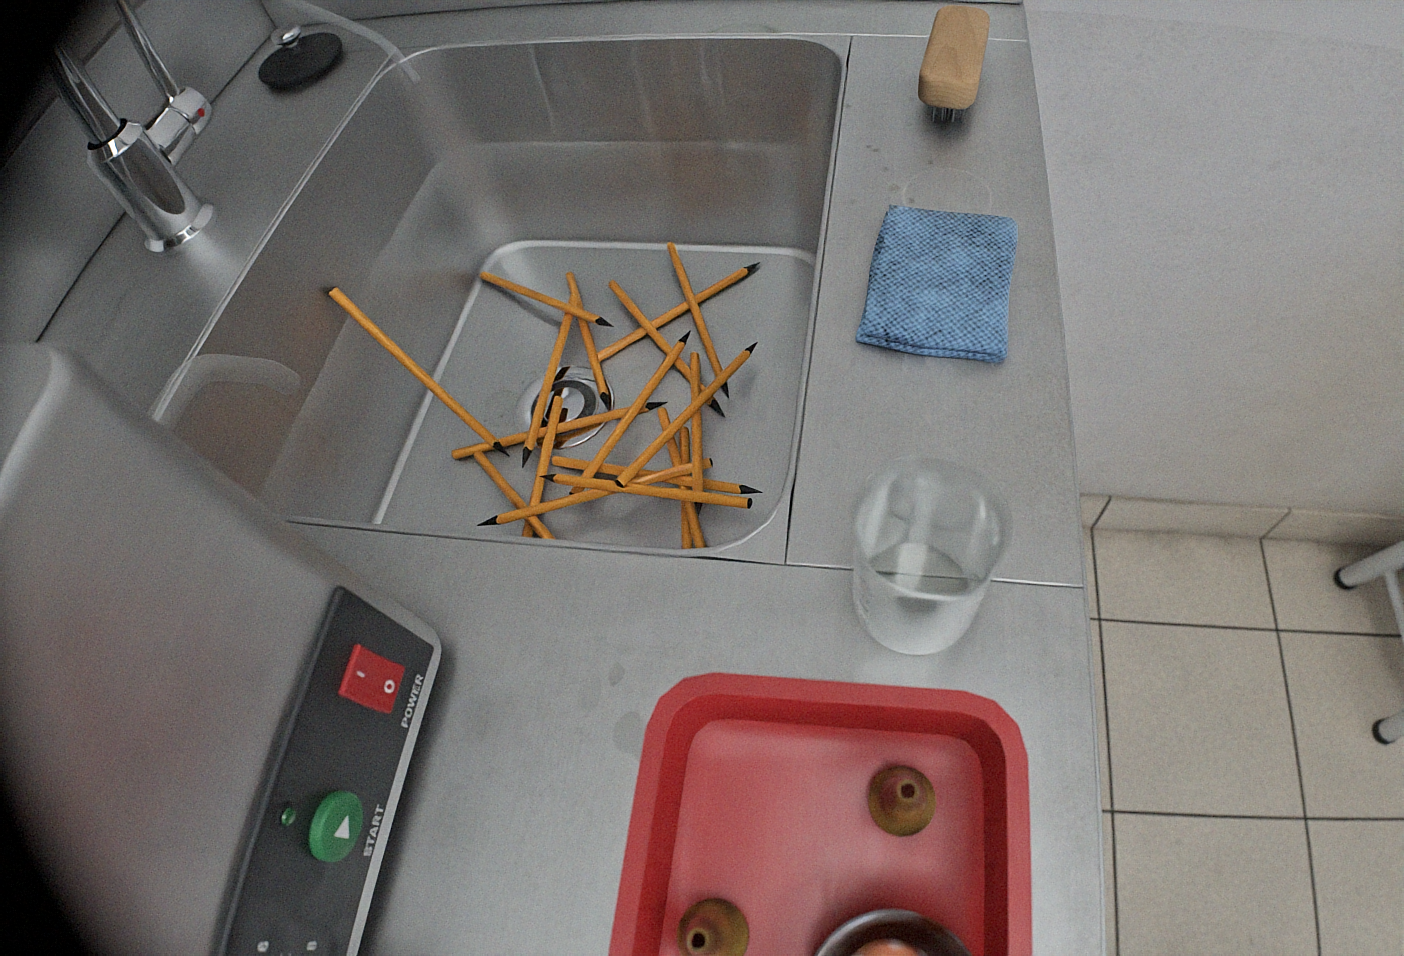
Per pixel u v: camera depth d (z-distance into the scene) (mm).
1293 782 1068
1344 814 1037
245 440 438
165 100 425
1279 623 1194
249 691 191
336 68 544
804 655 297
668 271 679
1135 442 1072
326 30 580
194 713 172
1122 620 1214
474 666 300
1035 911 247
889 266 386
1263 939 963
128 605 153
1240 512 1196
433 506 566
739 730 280
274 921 194
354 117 512
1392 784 1052
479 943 248
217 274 430
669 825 254
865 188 434
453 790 276
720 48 534
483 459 575
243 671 189
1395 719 1049
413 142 580
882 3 541
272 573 199
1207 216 718
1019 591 306
